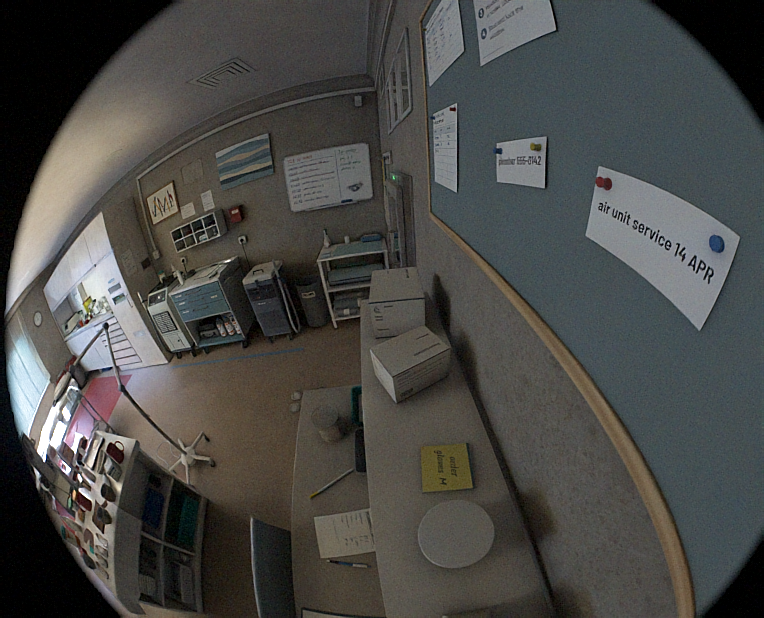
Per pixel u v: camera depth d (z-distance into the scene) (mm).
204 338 2405
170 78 358
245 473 1378
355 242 2498
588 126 98
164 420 1625
